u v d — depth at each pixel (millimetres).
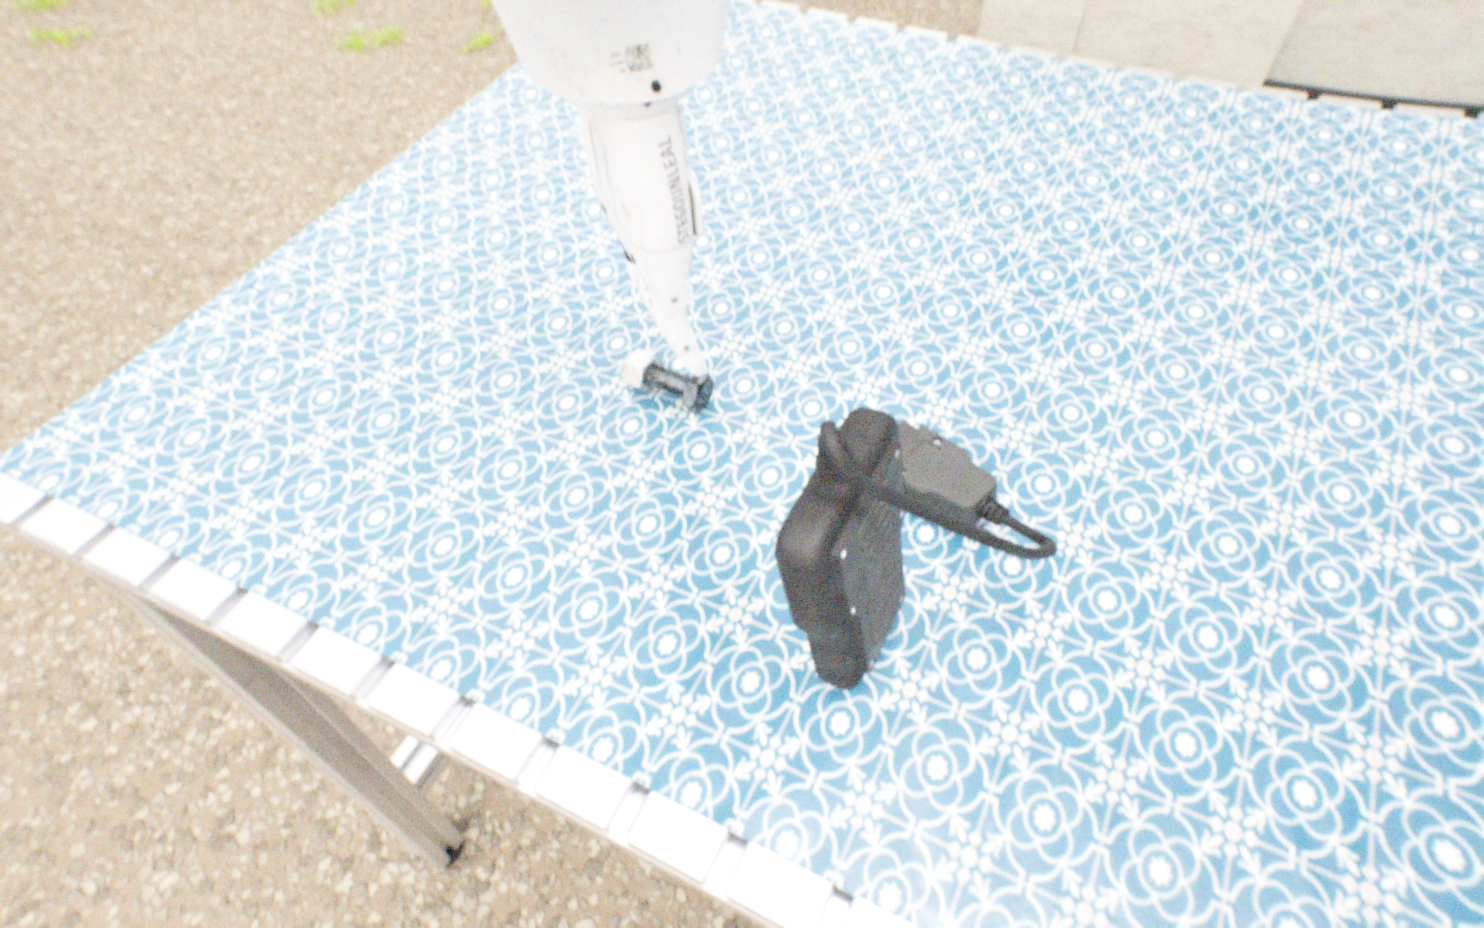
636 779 392
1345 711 400
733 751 398
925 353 549
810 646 384
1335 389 516
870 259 607
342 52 2431
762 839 374
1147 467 487
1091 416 511
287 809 1169
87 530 491
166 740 1235
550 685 421
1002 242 612
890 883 362
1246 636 423
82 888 1127
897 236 621
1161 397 518
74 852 1153
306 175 2075
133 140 2187
